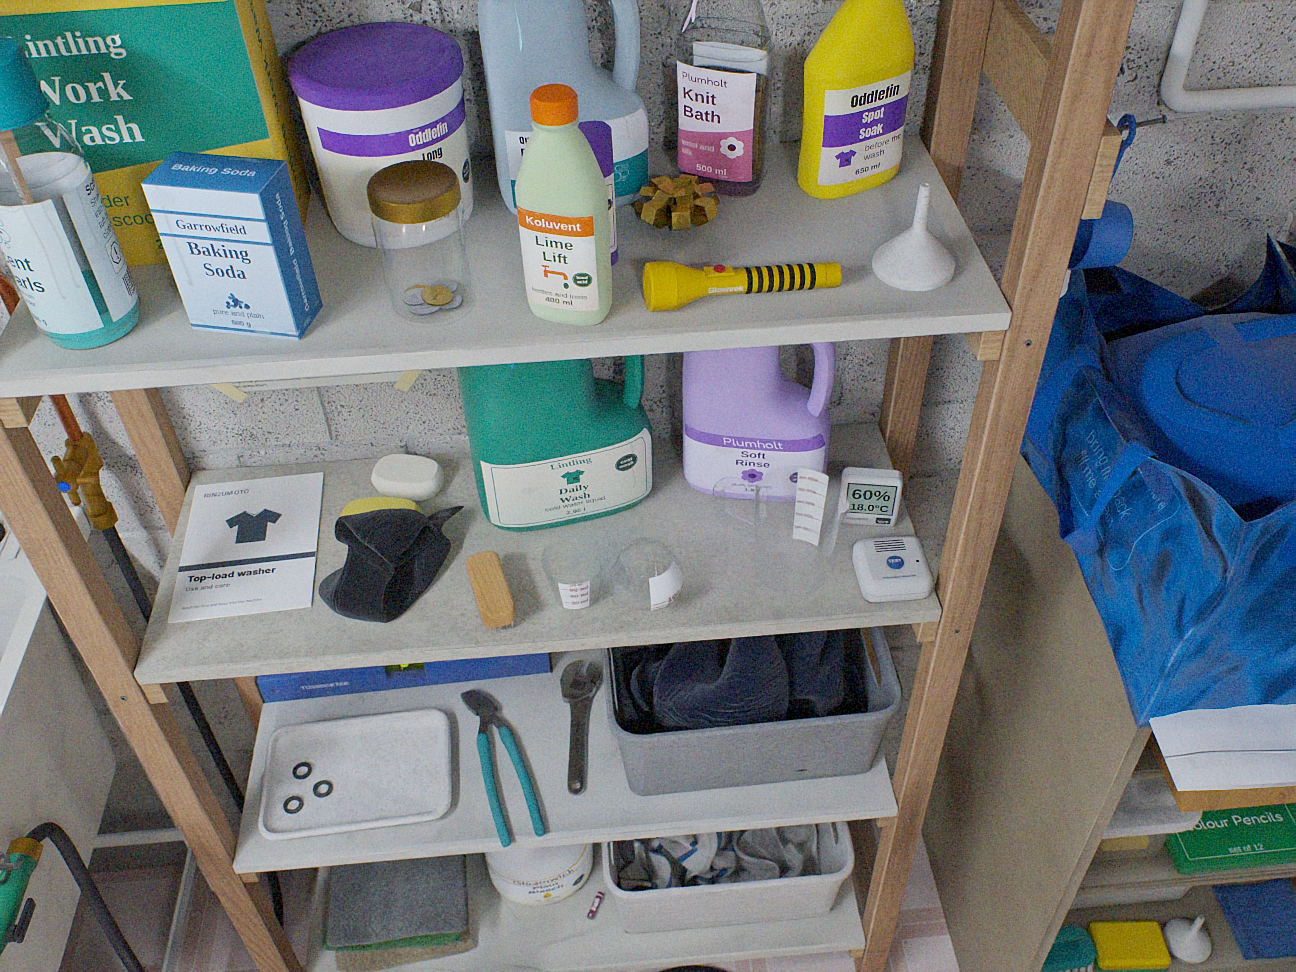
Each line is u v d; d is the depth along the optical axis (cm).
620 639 122.2
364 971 172.6
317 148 101.0
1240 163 125.2
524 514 130.1
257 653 121.2
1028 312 97.6
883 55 102.3
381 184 91.7
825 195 109.8
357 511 131.0
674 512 134.7
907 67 104.7
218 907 196.9
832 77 101.8
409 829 148.7
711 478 133.9
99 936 193.7
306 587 127.2
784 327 96.2
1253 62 117.6
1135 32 114.2
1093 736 127.7
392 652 120.9
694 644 152.6
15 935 109.5
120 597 156.9
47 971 131.9
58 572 108.7
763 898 170.8
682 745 141.7
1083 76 83.6
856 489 128.7
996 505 113.2
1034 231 92.2
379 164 99.2
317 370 95.0
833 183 108.8
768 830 188.0
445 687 164.5
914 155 116.1
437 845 147.0
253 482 139.3
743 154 107.4
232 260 91.5
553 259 92.5
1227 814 160.9
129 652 119.5
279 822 149.4
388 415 139.1
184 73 93.6
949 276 99.6
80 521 143.2
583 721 158.7
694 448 131.9
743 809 149.8
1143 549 111.2
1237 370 112.3
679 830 148.5
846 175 108.6
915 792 147.8
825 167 107.7
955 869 184.7
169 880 200.6
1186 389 111.8
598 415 125.0
